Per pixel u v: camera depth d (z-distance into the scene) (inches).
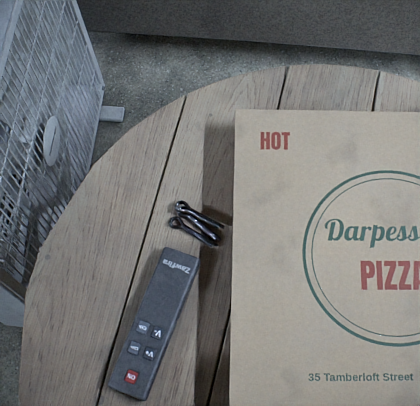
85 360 30.39
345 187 31.85
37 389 29.84
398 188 31.86
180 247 32.50
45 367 30.23
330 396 28.23
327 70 36.32
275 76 36.14
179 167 34.08
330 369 28.66
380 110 35.44
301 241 30.82
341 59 58.30
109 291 31.63
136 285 31.76
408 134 32.95
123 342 30.73
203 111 35.29
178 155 34.33
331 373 28.60
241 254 30.56
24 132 41.44
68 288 31.65
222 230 32.85
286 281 30.11
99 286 31.71
